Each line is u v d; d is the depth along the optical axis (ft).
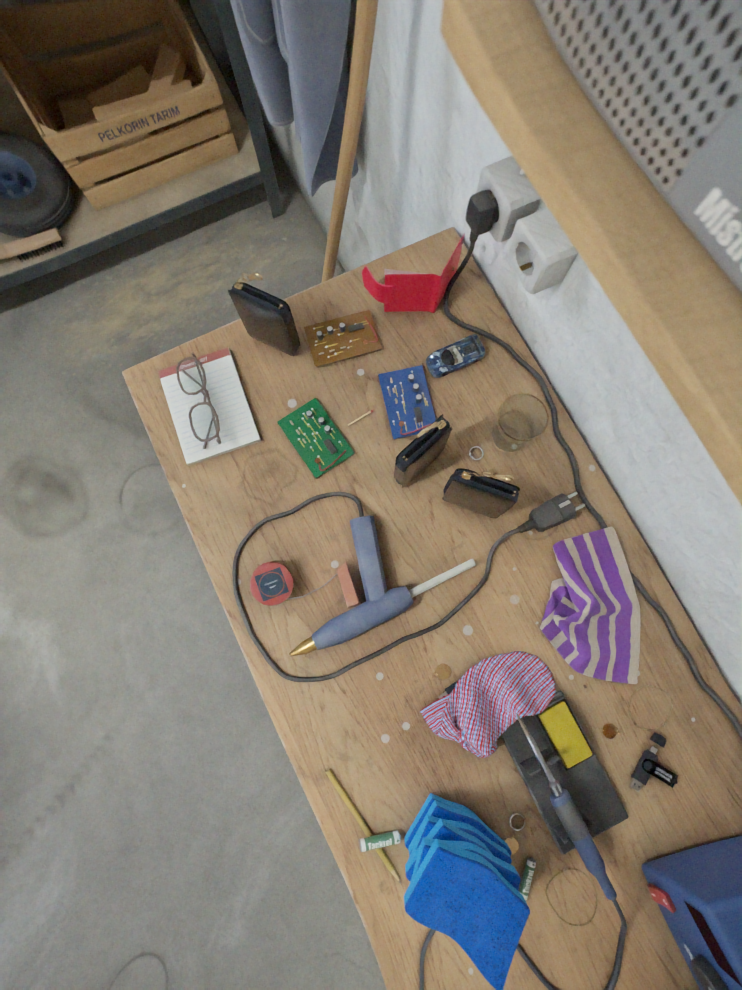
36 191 4.599
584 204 0.862
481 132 2.105
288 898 4.252
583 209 0.861
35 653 4.638
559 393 2.503
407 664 2.229
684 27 0.732
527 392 2.475
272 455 2.413
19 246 4.602
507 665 2.201
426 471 2.398
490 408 2.459
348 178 2.639
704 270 0.838
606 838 2.093
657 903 2.036
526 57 0.919
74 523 4.874
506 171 1.941
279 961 4.174
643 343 0.870
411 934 2.026
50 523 4.874
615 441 2.246
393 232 3.582
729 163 0.735
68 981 4.190
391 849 2.085
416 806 2.118
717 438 0.811
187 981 4.164
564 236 1.885
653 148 0.812
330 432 2.405
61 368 5.185
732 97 0.710
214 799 4.402
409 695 2.204
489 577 2.302
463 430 2.437
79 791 4.413
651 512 2.231
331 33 2.539
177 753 4.475
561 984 2.006
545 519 2.257
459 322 2.522
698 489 1.880
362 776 2.141
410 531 2.343
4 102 5.010
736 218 0.756
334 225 2.925
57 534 4.853
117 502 4.914
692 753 2.157
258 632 2.255
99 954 4.206
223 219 5.524
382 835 2.055
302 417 2.430
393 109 2.725
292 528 2.345
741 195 0.739
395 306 2.513
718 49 0.710
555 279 2.019
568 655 2.233
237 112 5.049
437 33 2.115
